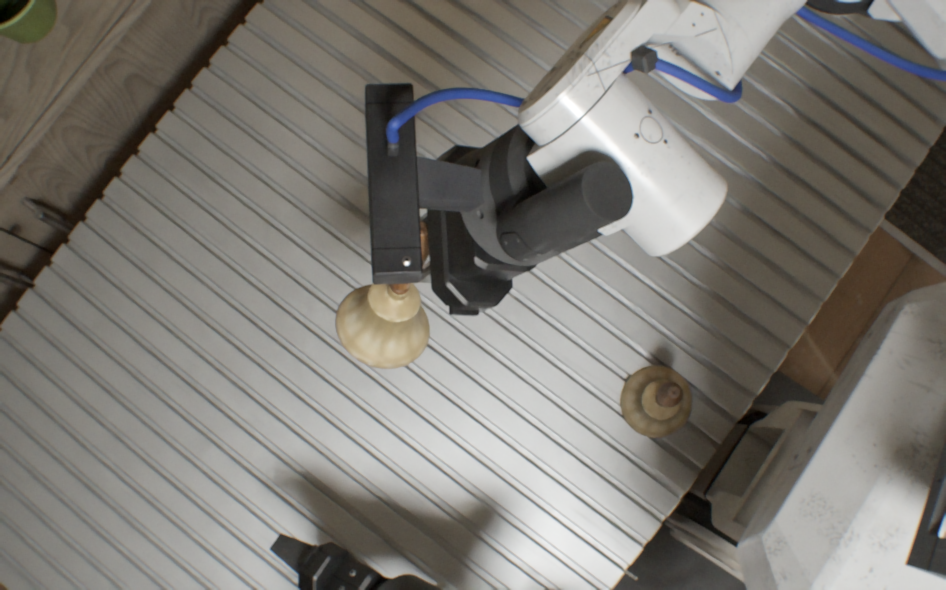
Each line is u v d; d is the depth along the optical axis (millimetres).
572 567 1285
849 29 1348
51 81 1320
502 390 1304
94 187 1520
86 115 1375
